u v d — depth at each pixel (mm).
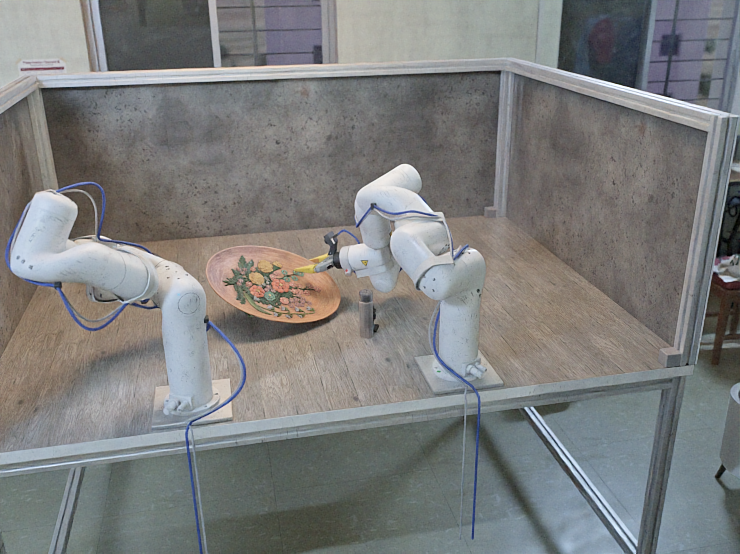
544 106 2551
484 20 3819
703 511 2621
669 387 1872
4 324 1981
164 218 2735
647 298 2031
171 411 1618
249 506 2672
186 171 2689
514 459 2914
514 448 2981
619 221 2137
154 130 2612
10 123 2220
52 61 3456
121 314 2162
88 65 3496
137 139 2611
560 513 2620
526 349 1933
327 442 3034
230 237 2790
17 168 2252
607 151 2168
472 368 1754
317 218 2862
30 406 1702
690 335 1812
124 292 1488
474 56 3877
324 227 2882
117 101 2550
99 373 1840
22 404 1710
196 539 2519
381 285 2114
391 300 2234
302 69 2605
